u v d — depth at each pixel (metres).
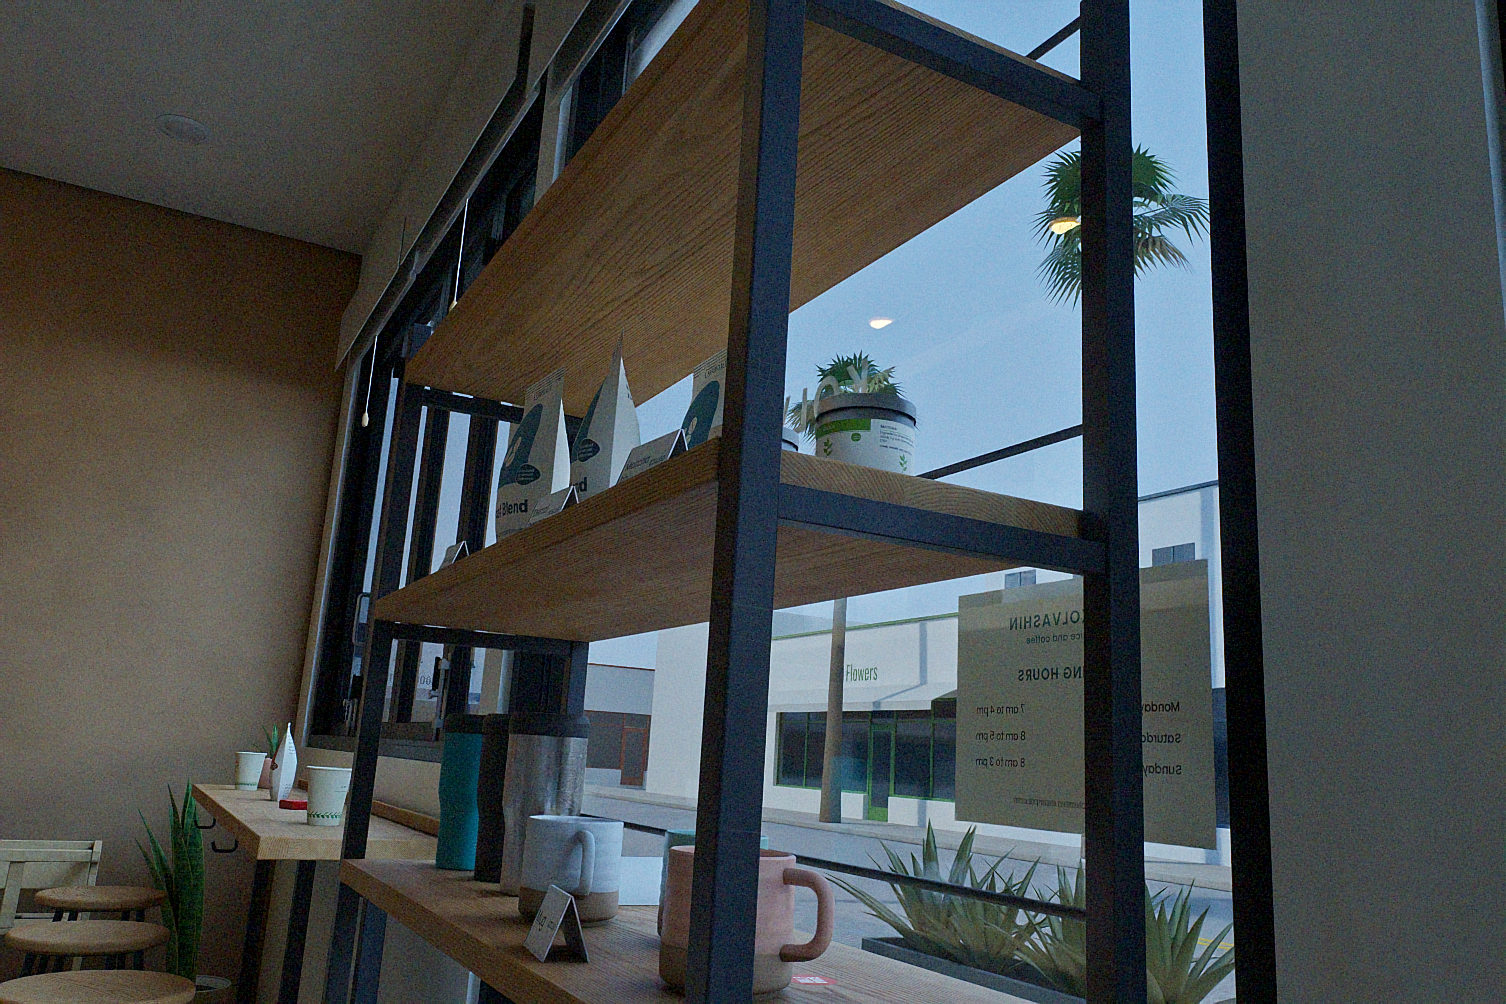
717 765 0.559
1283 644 0.666
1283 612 0.669
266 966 4.017
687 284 1.130
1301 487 0.672
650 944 0.872
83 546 4.099
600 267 1.103
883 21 0.695
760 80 0.642
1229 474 0.743
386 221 4.279
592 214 0.995
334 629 4.185
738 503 0.586
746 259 0.621
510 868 1.114
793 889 0.718
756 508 0.590
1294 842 0.640
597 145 0.892
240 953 4.118
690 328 1.246
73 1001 1.955
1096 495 0.723
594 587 1.035
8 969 3.792
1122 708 0.688
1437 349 0.612
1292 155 0.714
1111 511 0.711
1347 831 0.614
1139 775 0.685
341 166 4.027
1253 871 0.683
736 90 0.799
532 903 0.936
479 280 1.189
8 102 3.740
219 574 4.294
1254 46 0.754
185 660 4.192
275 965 3.840
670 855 0.720
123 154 4.035
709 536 0.767
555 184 0.983
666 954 0.700
